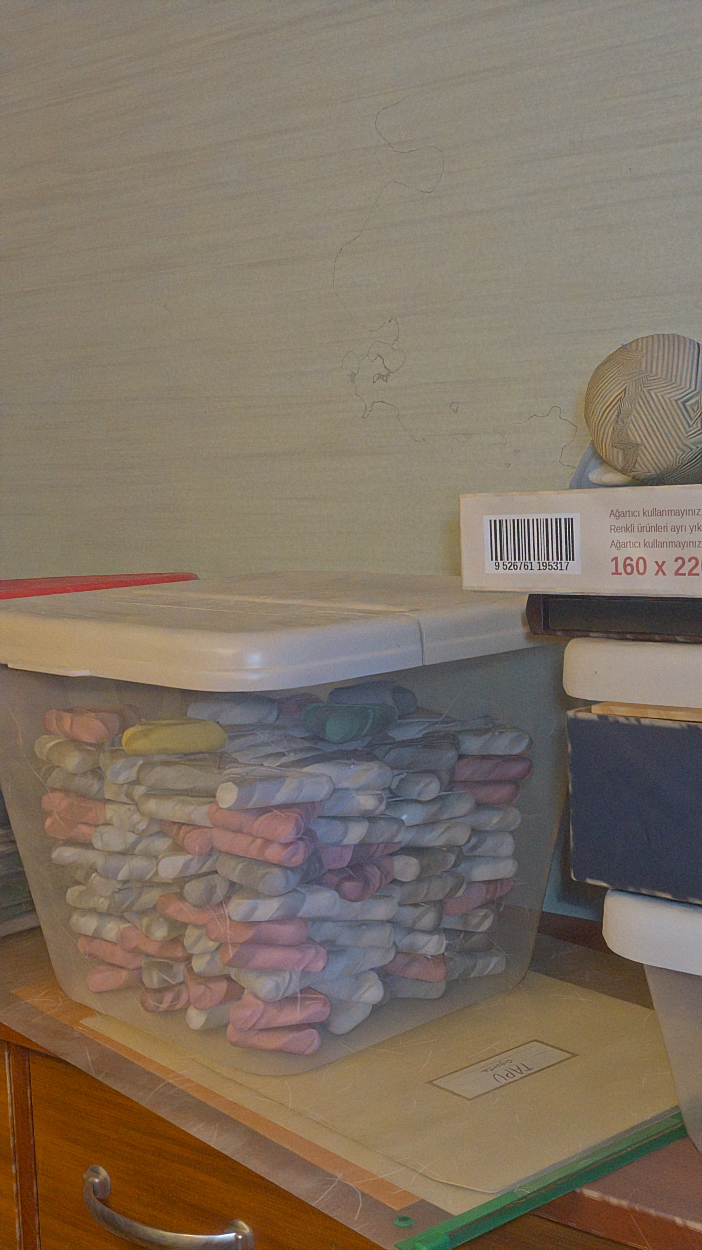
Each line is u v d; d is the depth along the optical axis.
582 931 1.149
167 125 1.391
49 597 1.048
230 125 1.344
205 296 1.385
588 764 0.725
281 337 1.334
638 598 0.757
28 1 1.487
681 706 0.705
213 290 1.378
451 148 1.204
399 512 1.275
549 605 0.792
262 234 1.335
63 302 1.503
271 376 1.346
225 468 1.392
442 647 0.856
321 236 1.294
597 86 1.120
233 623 0.853
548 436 1.178
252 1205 0.938
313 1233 0.909
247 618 0.877
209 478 1.406
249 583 1.127
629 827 0.713
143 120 1.409
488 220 1.190
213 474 1.402
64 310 1.504
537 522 0.741
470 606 0.884
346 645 0.805
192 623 0.861
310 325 1.312
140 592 1.074
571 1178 0.758
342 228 1.280
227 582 1.143
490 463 1.213
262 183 1.328
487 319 1.201
